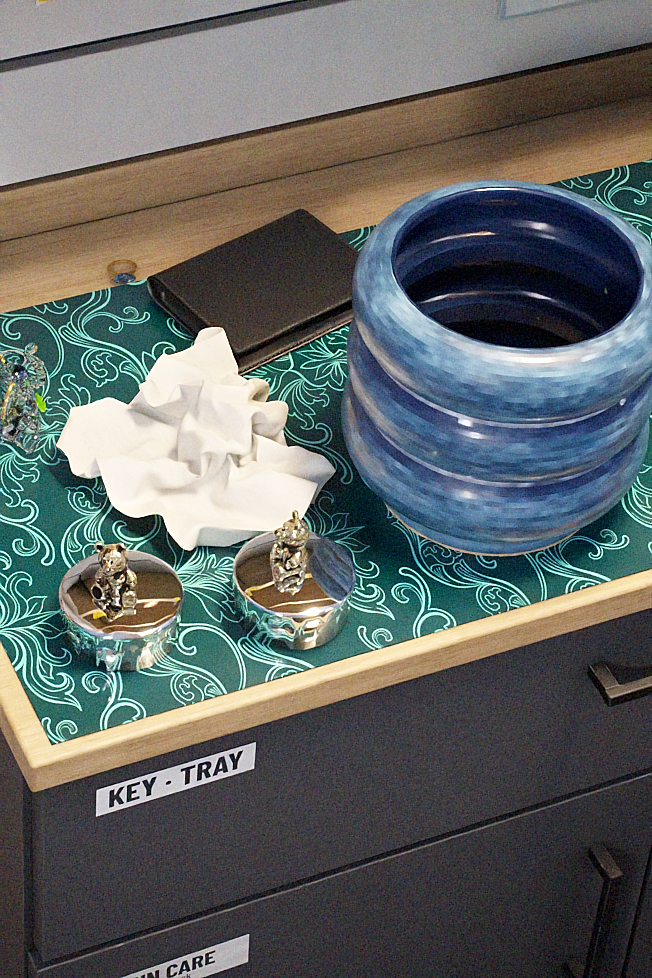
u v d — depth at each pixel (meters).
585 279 1.693
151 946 1.733
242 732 1.626
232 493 1.689
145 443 1.729
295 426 1.759
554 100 2.007
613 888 1.862
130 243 1.881
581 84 2.008
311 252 1.849
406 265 1.681
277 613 1.600
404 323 1.582
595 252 1.694
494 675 1.694
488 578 1.673
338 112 1.935
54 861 1.632
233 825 1.684
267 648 1.621
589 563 1.687
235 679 1.602
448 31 1.920
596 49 1.991
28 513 1.688
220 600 1.646
